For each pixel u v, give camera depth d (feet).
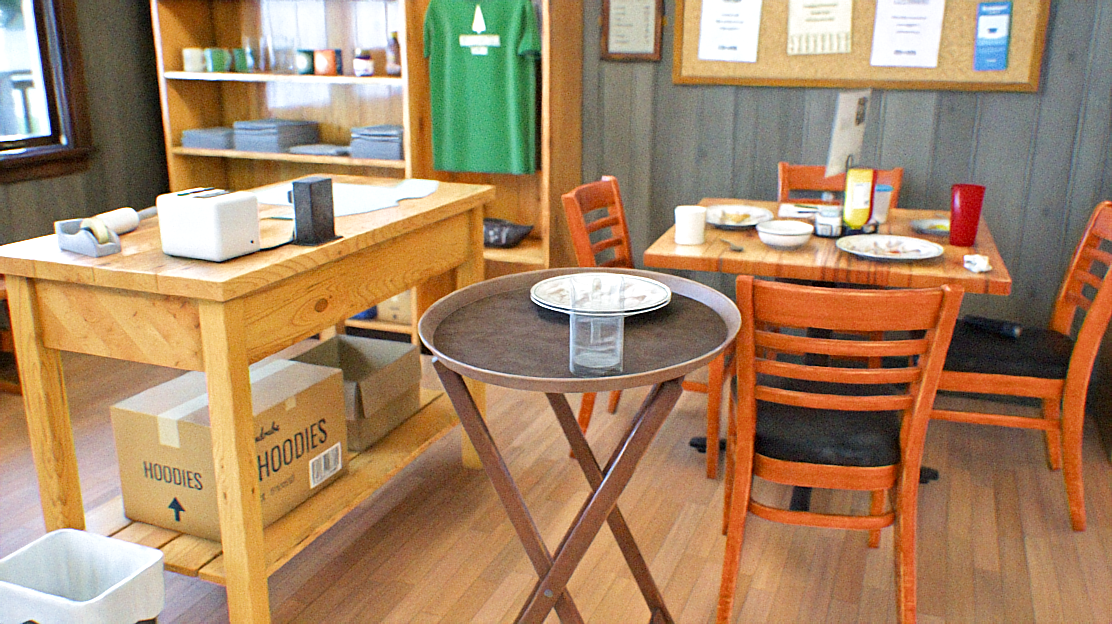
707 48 12.004
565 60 12.087
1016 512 9.186
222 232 6.285
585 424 10.114
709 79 12.071
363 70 12.834
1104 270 11.078
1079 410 8.595
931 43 11.075
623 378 4.702
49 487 7.113
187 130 14.029
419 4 12.429
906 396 6.742
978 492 9.573
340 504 7.732
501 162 12.411
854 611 7.621
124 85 14.250
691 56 12.109
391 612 7.578
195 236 6.330
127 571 6.569
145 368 12.890
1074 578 8.101
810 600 7.762
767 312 6.523
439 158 12.714
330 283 7.259
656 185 12.742
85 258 6.453
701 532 8.787
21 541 8.604
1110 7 10.412
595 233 13.232
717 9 11.840
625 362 5.139
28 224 12.998
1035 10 10.634
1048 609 7.670
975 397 11.931
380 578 8.039
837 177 11.680
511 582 7.988
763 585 7.964
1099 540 8.701
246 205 6.450
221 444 6.382
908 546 7.029
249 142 13.585
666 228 12.844
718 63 12.010
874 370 6.596
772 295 6.439
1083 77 10.666
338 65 13.494
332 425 8.000
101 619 5.982
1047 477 9.901
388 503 9.292
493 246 12.903
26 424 11.092
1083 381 8.527
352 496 7.863
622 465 5.137
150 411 7.166
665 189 12.712
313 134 14.150
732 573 7.260
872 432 7.069
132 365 13.001
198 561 6.913
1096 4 10.459
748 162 12.228
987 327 9.399
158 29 13.559
